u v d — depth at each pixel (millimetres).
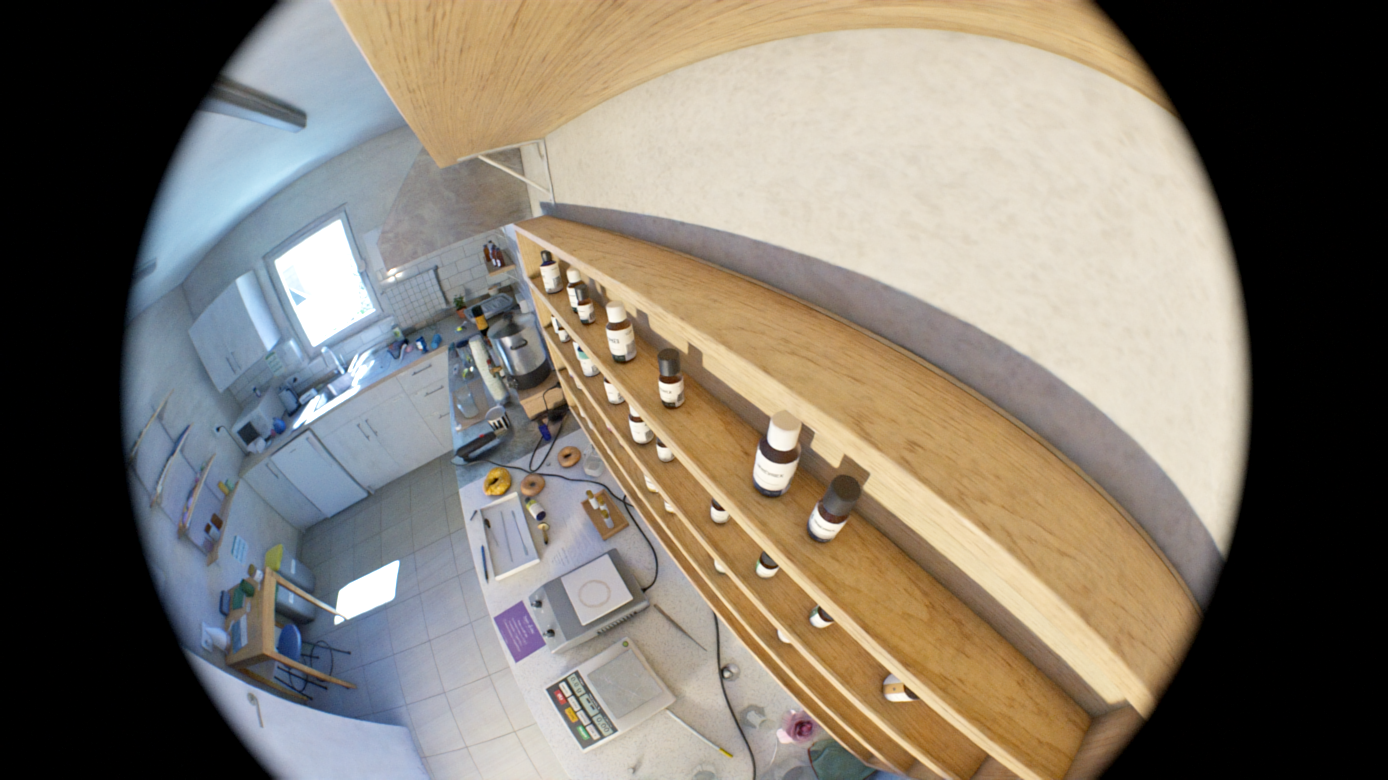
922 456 107
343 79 365
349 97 508
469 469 1060
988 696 98
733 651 617
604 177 376
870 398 134
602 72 176
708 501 419
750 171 200
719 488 262
